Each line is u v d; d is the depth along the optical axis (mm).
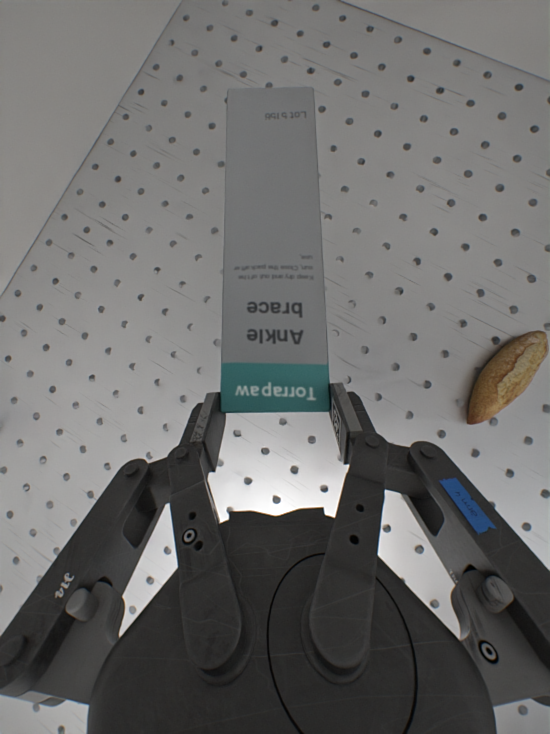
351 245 391
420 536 353
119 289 422
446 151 388
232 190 160
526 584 60
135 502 92
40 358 426
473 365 362
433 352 369
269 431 383
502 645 57
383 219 389
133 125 441
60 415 416
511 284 365
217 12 441
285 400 136
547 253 364
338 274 390
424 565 350
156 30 439
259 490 378
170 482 93
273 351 141
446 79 395
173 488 91
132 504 91
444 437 359
